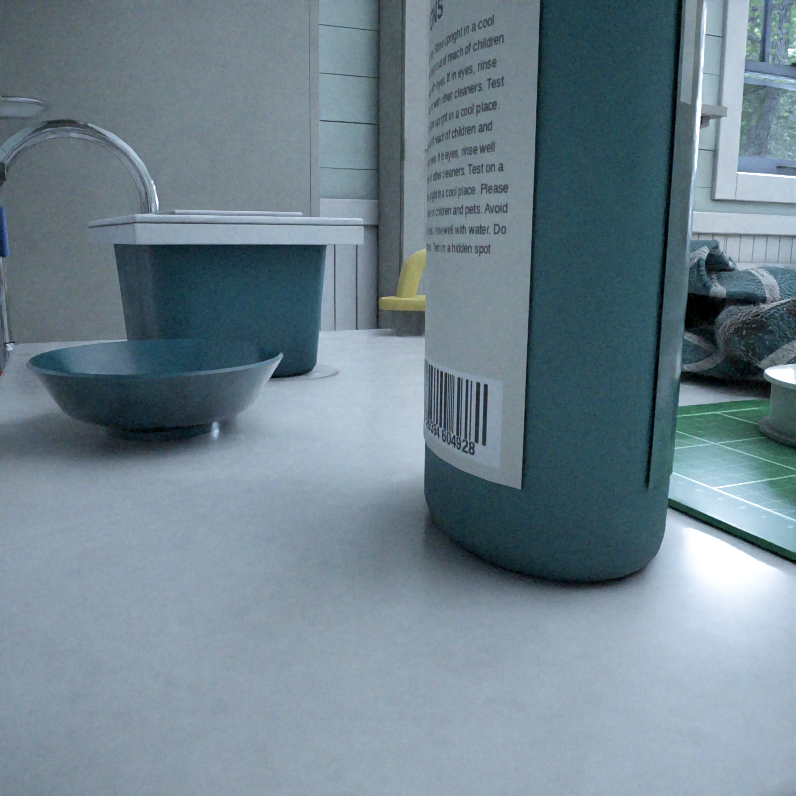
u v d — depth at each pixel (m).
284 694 0.158
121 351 0.418
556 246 0.189
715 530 0.251
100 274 1.308
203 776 0.133
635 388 0.196
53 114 1.232
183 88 1.301
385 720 0.150
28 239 1.254
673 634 0.183
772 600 0.201
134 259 0.520
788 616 0.192
